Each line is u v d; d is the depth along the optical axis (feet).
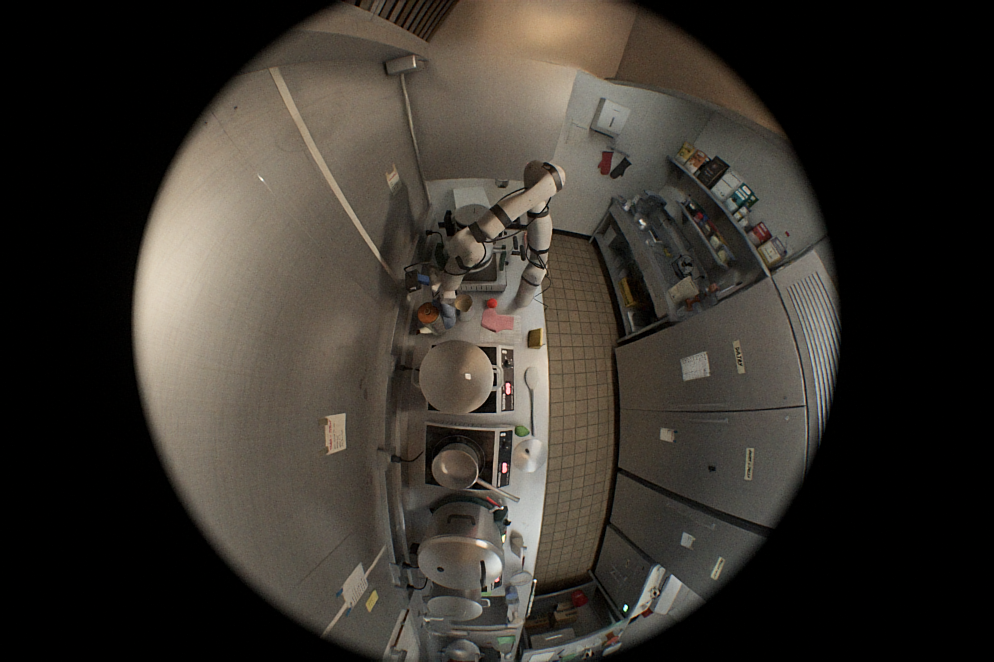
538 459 2.335
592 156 4.056
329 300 1.119
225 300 0.293
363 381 1.596
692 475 1.516
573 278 7.175
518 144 2.050
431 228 3.597
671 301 3.603
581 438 4.941
